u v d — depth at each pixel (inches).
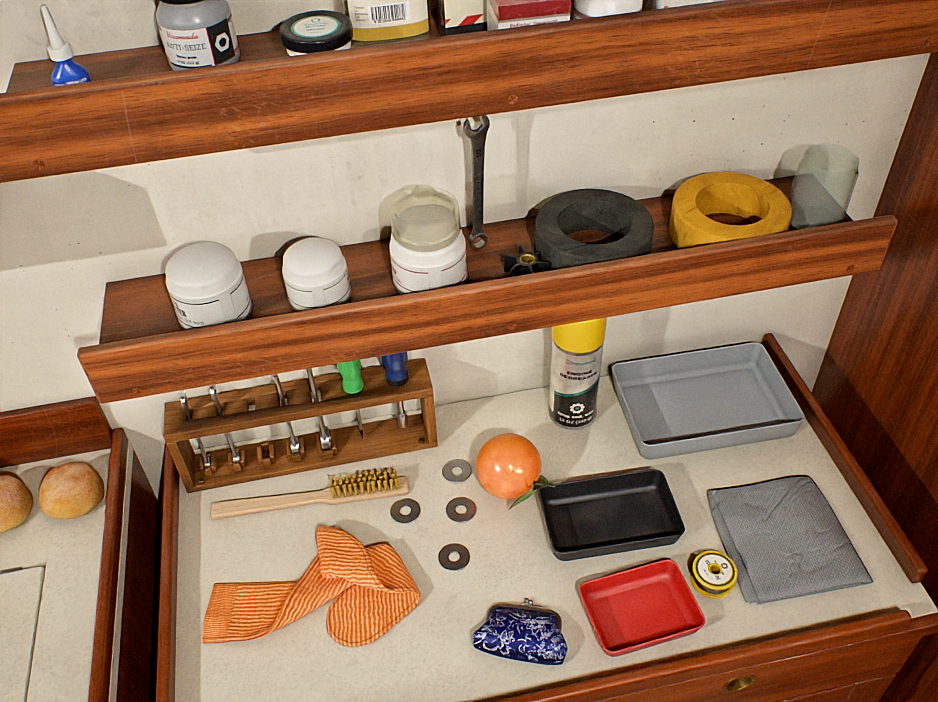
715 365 50.01
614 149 39.94
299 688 38.00
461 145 38.14
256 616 40.25
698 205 40.24
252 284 38.62
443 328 35.91
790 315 50.22
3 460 44.59
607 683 36.50
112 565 39.66
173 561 41.57
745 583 40.54
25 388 42.32
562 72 29.13
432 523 43.68
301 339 34.73
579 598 40.55
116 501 42.04
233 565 42.37
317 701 37.57
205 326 35.70
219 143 28.33
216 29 29.76
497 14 28.74
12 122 26.47
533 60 28.62
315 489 45.36
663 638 38.02
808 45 30.37
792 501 43.27
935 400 43.76
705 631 39.22
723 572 40.26
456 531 43.31
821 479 44.77
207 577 41.96
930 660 47.94
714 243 37.56
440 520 43.79
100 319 40.47
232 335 33.87
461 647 39.07
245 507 44.28
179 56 30.11
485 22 31.31
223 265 34.94
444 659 38.70
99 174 35.58
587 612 39.45
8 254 37.20
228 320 35.91
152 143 27.85
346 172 37.88
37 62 31.79
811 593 40.29
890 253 45.31
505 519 43.70
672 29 28.89
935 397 43.72
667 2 30.01
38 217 36.32
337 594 40.69
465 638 39.36
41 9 28.18
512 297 35.53
